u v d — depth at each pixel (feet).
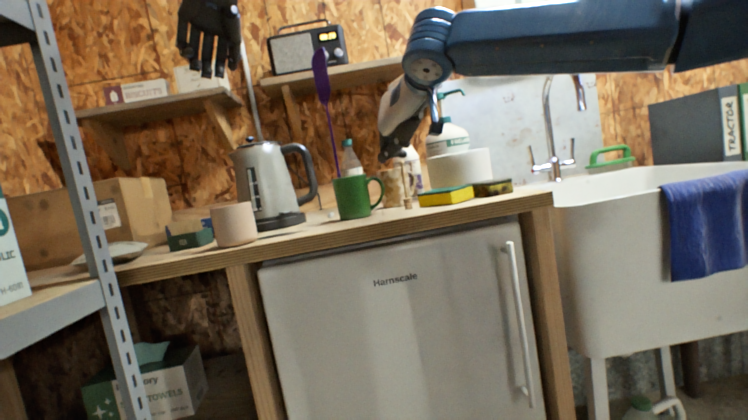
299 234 2.556
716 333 2.779
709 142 3.817
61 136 1.991
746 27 1.313
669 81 4.942
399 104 2.284
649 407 3.336
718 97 3.649
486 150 3.105
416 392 2.695
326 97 3.511
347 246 2.788
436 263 2.611
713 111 3.720
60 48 4.549
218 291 4.923
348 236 2.446
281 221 3.196
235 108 4.712
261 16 4.622
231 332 4.984
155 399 3.156
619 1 1.503
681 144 4.131
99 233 2.013
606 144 4.982
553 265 2.601
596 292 2.674
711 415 4.370
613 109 4.942
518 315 2.530
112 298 2.021
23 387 3.393
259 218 3.200
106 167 4.707
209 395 3.483
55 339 3.830
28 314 1.513
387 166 4.872
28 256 3.391
